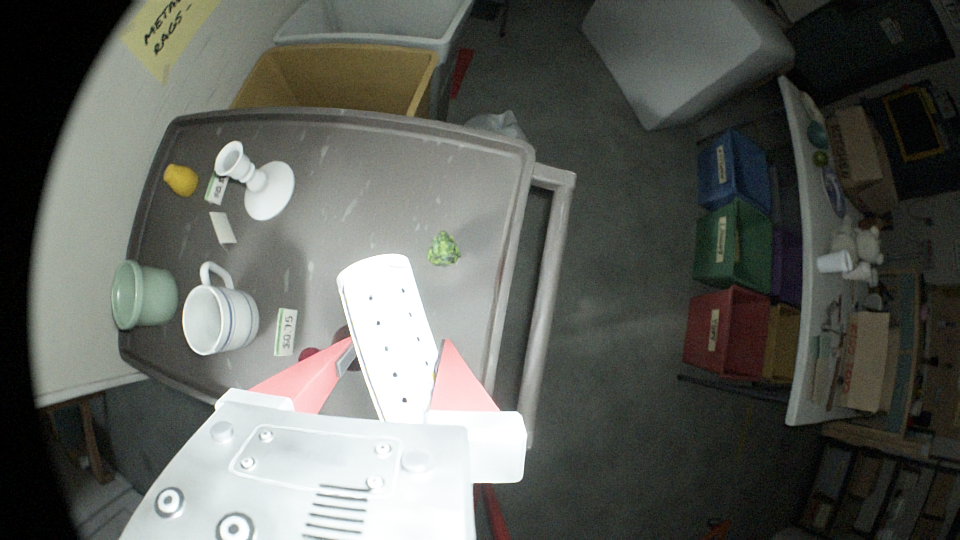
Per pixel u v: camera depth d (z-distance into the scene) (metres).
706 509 1.697
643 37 1.152
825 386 0.888
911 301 1.392
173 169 0.212
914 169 1.277
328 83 0.579
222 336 0.245
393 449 0.055
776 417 1.892
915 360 1.293
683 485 1.624
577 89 1.433
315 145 0.354
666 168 1.584
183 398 0.827
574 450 1.418
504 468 0.081
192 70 0.208
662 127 1.519
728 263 1.326
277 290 0.344
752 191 1.538
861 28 0.952
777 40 0.757
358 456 0.051
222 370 0.309
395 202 0.395
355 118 0.352
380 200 0.389
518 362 1.343
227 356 0.313
